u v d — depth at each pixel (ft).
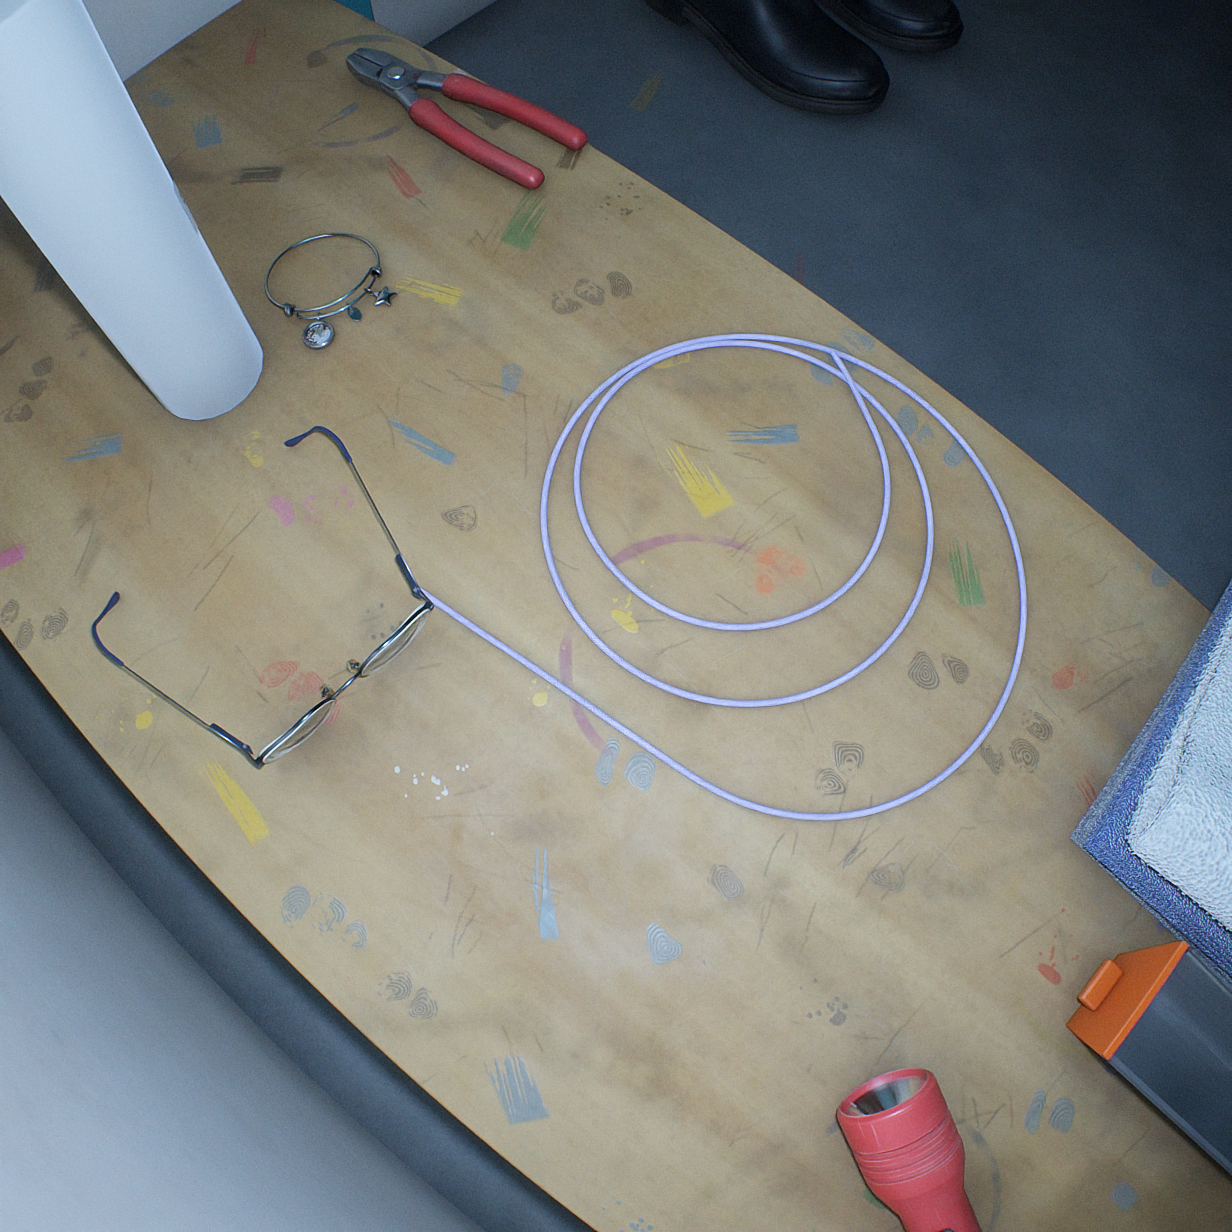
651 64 2.600
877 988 1.216
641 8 2.692
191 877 1.838
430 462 1.439
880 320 2.323
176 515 1.399
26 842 1.552
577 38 2.631
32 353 1.489
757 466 1.455
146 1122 1.097
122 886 1.792
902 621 1.375
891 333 2.312
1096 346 2.336
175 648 1.332
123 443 1.436
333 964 1.203
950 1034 1.196
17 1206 0.732
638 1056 1.180
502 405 1.474
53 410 1.453
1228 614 1.312
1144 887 1.199
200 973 1.746
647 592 1.385
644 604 1.379
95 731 1.287
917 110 2.589
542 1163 1.129
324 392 1.473
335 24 1.768
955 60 2.685
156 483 1.415
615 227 1.595
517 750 1.306
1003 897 1.259
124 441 1.437
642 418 1.475
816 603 1.388
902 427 1.488
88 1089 1.050
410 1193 1.557
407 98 1.639
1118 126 2.640
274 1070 1.615
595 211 1.606
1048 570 1.420
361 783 1.283
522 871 1.254
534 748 1.308
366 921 1.224
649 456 1.454
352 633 1.350
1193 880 1.088
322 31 1.760
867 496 1.447
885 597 1.395
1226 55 2.852
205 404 1.408
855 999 1.211
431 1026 1.183
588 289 1.550
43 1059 1.021
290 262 1.555
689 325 1.534
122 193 0.973
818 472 1.456
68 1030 1.139
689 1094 1.166
